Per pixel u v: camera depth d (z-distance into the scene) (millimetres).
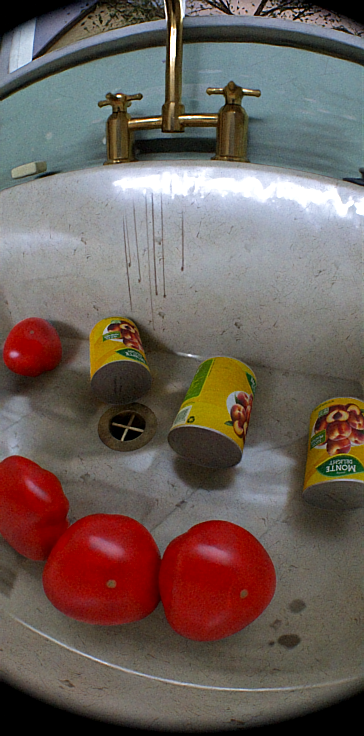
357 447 199
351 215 224
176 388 358
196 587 122
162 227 286
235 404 247
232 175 231
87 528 152
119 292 360
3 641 71
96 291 367
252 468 267
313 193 222
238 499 240
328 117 231
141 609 124
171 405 335
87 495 236
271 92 228
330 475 190
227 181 236
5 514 143
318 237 252
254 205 248
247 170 224
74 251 328
